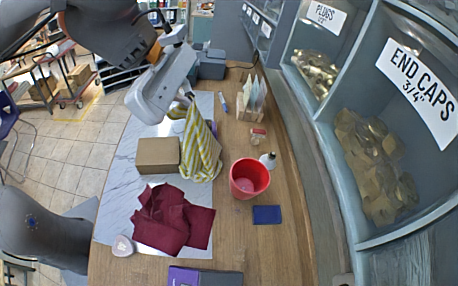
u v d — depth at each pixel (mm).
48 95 1505
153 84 272
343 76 174
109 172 463
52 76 1511
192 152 444
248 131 665
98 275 267
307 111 257
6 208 109
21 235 118
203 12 1911
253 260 375
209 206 457
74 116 1642
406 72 82
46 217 218
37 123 1446
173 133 601
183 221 394
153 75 263
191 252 368
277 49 377
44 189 1015
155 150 476
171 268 311
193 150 444
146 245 356
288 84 607
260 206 467
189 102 348
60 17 131
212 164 470
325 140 217
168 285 283
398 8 68
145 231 365
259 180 484
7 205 114
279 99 702
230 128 661
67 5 109
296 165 519
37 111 1569
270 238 419
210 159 454
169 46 298
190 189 481
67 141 1411
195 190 481
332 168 189
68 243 280
